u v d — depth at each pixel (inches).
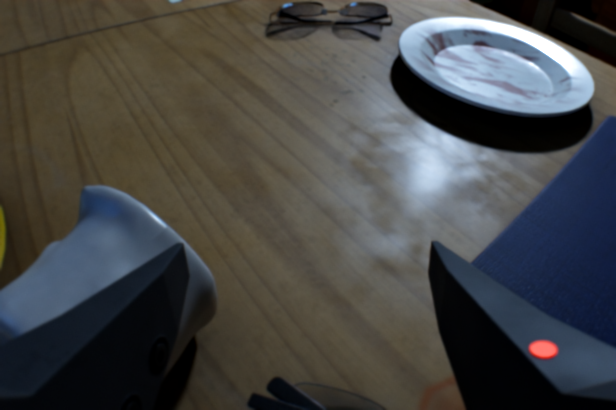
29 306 4.56
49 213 9.09
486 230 10.56
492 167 12.72
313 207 10.67
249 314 7.95
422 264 9.51
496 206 11.32
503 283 9.08
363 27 20.39
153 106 13.38
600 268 9.52
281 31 19.09
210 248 9.18
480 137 13.96
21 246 8.11
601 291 8.93
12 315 4.40
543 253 9.89
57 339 2.21
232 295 8.26
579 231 10.58
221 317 7.79
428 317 8.34
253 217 10.15
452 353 3.38
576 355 2.24
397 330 8.03
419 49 17.42
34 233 8.50
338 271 9.13
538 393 2.14
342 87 15.66
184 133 12.46
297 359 7.27
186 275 3.91
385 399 6.76
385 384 7.02
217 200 10.44
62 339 2.22
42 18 17.97
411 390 6.95
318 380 6.96
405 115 14.58
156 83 14.52
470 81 16.71
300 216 10.37
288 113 13.95
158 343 3.12
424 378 7.17
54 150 10.94
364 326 8.04
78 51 15.76
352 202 10.97
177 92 14.21
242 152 12.09
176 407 6.08
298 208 10.58
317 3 19.08
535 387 2.18
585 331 8.02
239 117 13.46
